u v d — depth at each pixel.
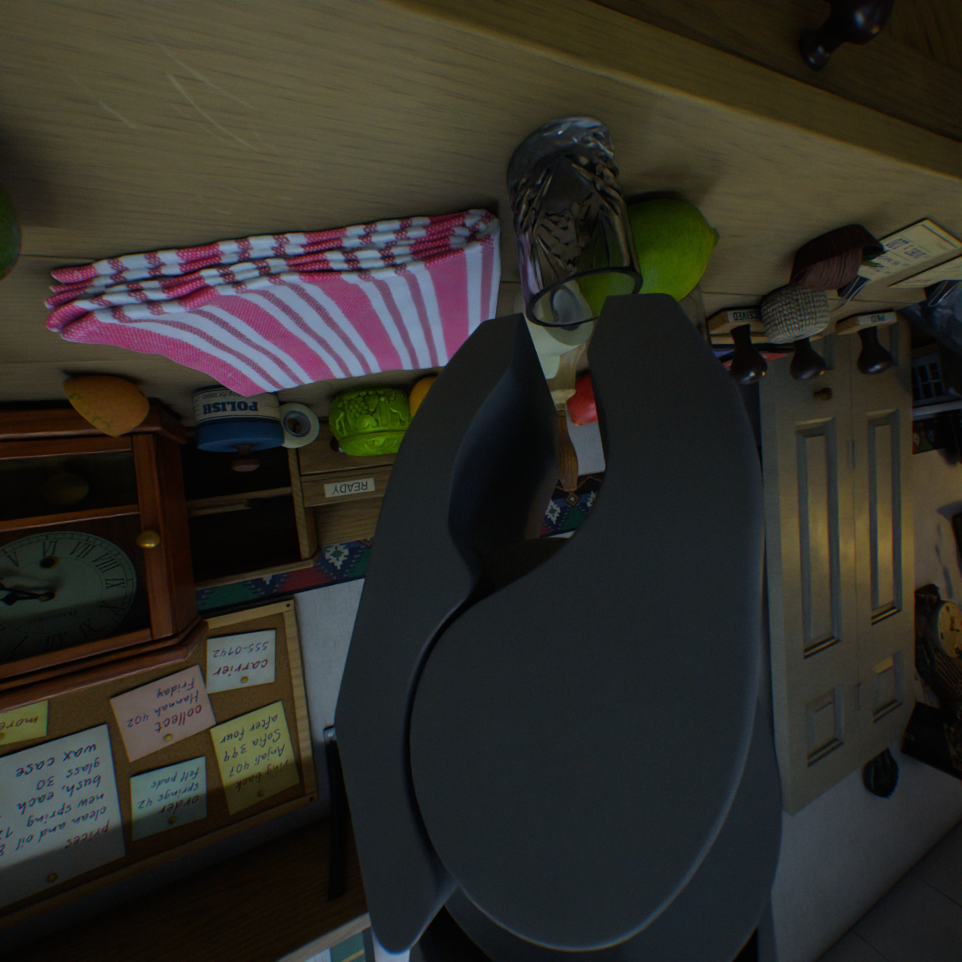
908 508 1.091
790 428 0.880
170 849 0.547
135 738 0.548
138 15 0.097
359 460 0.556
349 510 0.675
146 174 0.140
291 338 0.265
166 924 0.493
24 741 0.510
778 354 0.524
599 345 0.086
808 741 0.974
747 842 0.051
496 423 0.094
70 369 0.283
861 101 0.228
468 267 0.198
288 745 0.613
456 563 0.069
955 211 0.254
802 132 0.168
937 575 1.356
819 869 0.998
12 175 0.132
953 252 0.319
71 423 0.335
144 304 0.180
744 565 0.054
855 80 0.229
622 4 0.163
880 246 0.246
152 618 0.348
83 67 0.105
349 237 0.181
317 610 0.659
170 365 0.303
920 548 1.337
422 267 0.182
